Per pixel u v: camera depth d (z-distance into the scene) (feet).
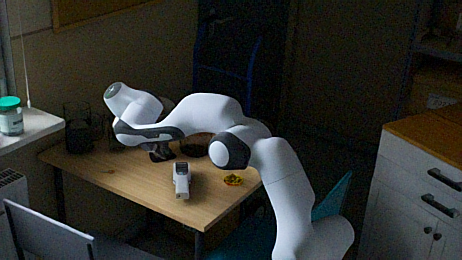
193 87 9.719
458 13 10.680
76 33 7.714
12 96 7.269
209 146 5.120
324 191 11.815
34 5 7.018
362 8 12.178
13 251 7.358
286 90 13.758
